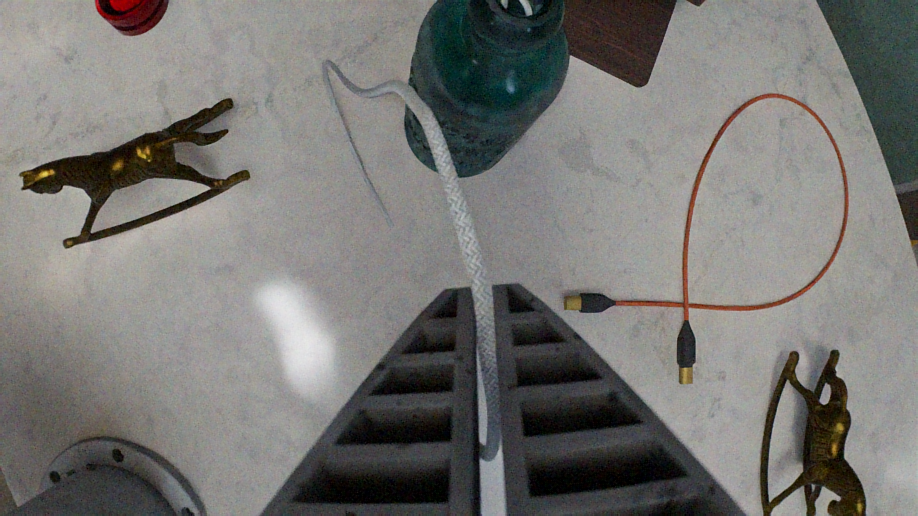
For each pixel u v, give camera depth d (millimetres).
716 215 358
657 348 347
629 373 343
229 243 322
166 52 325
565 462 61
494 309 90
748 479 348
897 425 368
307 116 332
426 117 100
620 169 352
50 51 315
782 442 353
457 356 79
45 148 311
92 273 310
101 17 321
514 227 342
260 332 321
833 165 374
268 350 320
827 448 298
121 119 319
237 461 313
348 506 54
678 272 352
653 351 346
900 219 381
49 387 301
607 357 342
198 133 274
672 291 350
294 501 56
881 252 375
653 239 351
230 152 326
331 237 329
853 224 373
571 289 343
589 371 74
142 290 314
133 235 315
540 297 340
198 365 315
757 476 349
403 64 341
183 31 327
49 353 302
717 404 349
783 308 360
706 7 370
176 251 318
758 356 355
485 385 97
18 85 311
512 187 343
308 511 54
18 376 298
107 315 310
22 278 303
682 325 350
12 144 308
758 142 366
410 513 53
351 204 332
